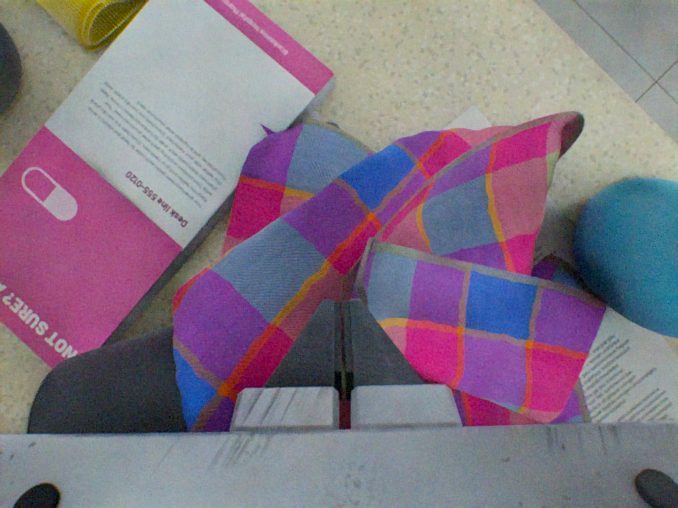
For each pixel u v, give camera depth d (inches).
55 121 7.48
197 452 2.51
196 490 2.31
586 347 7.02
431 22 7.94
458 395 7.50
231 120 7.39
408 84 7.94
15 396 8.09
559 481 2.33
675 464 2.40
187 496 2.28
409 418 3.15
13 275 7.47
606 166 7.82
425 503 2.24
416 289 6.66
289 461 2.46
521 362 7.06
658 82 36.47
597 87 7.84
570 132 7.39
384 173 6.86
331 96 7.98
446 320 6.87
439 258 6.88
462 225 7.43
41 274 7.46
